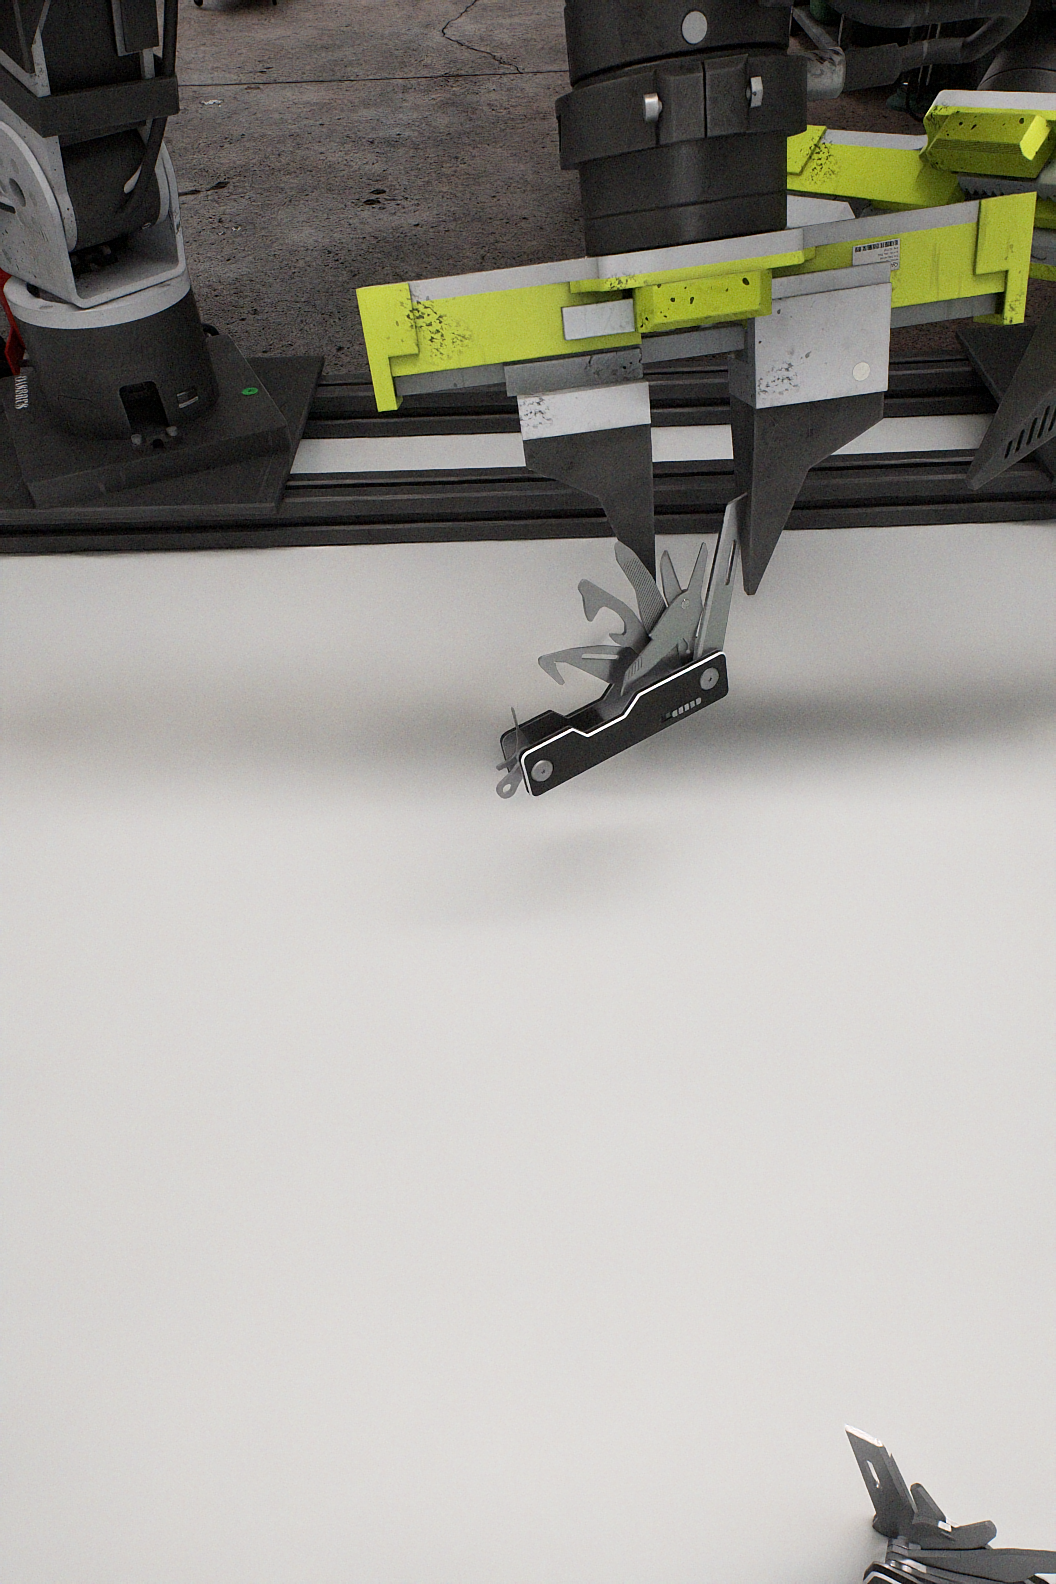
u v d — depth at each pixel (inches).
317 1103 13.93
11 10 16.83
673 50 10.01
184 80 183.17
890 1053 14.14
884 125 150.03
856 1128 13.42
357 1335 11.92
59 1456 11.24
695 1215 12.72
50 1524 10.83
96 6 17.75
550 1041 14.45
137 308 21.41
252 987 15.25
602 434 11.95
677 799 17.59
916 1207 12.70
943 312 11.97
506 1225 12.71
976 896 15.94
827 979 14.99
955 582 21.61
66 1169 13.44
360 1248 12.59
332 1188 13.11
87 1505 10.93
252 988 15.24
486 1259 12.44
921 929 15.55
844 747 18.32
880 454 23.00
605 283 10.87
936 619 20.77
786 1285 12.13
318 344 105.64
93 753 18.91
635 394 11.67
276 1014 14.92
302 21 214.32
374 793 17.95
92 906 16.43
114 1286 12.41
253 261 122.33
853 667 19.83
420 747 18.72
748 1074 13.99
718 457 25.60
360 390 26.17
